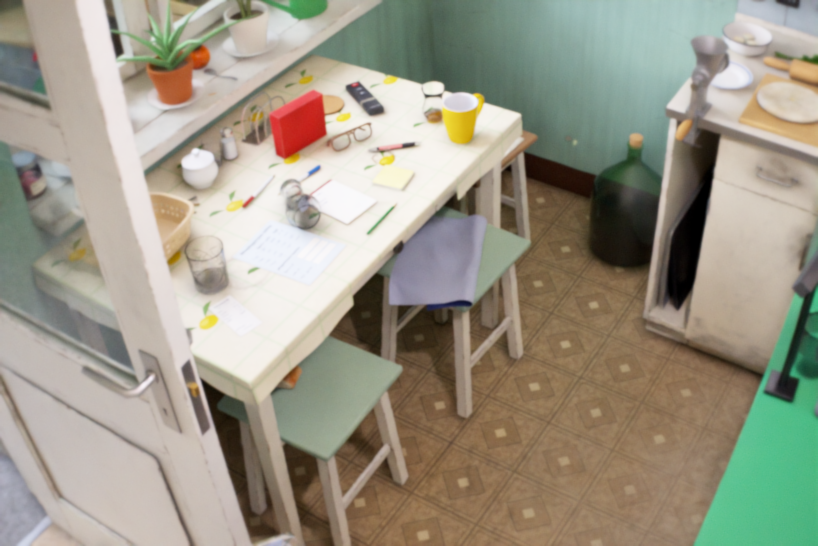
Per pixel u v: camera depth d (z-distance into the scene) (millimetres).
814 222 2341
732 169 2395
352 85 2647
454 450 2672
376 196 2301
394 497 2560
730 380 2810
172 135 2330
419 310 2873
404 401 2813
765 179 2312
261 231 2219
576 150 3393
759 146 2278
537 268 3219
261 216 2263
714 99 2393
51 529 2494
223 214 2276
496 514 2505
